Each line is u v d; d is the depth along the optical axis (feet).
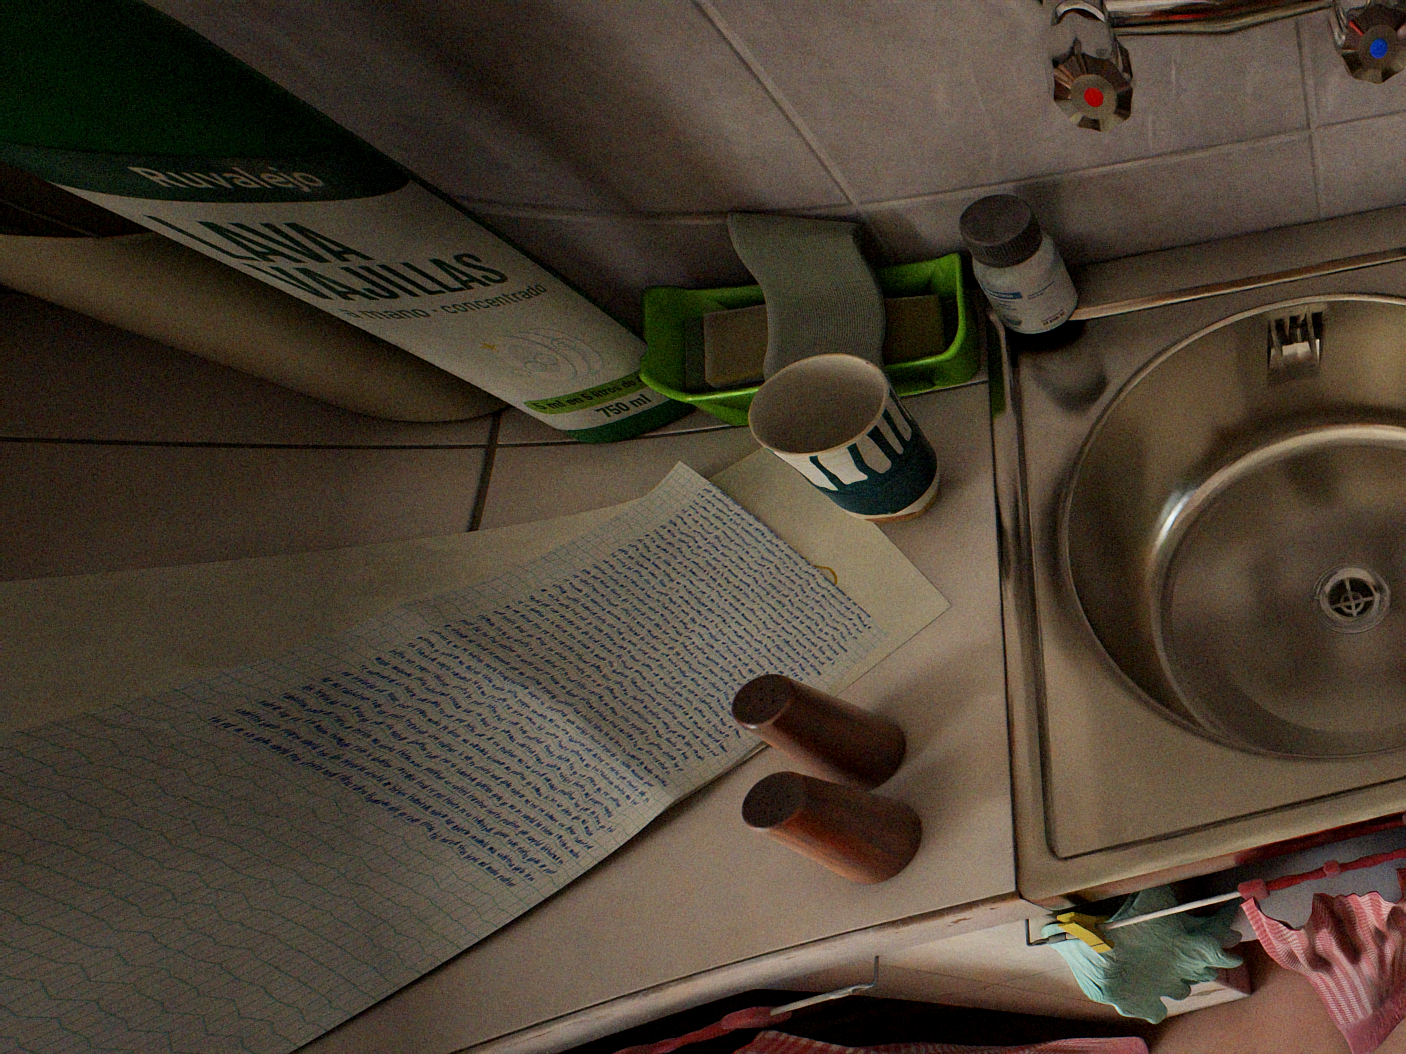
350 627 1.982
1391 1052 4.100
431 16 1.879
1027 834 1.745
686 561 2.044
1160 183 2.255
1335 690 2.423
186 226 1.802
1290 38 2.021
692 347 2.177
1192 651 2.482
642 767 1.815
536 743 1.860
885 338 2.193
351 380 2.107
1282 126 2.196
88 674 1.959
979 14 1.868
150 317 2.008
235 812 1.839
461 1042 1.663
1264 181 2.315
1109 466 2.295
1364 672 2.443
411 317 1.916
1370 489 2.700
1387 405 2.693
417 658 1.948
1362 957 2.815
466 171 2.059
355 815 1.824
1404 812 1.746
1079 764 1.830
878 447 1.832
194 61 1.725
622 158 2.028
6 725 1.924
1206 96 2.091
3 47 1.686
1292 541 2.631
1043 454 2.168
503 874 1.760
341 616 2.001
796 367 1.869
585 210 2.109
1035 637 1.944
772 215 2.126
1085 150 2.139
